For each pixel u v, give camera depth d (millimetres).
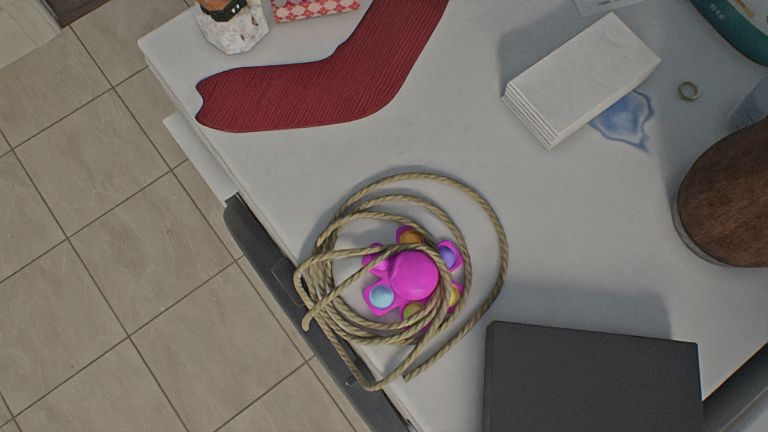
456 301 595
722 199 526
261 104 662
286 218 626
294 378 1522
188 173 1693
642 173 641
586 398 529
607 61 637
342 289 587
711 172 539
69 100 1765
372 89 668
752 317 594
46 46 1822
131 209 1661
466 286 592
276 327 1561
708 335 589
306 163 645
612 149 650
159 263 1614
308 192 635
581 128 658
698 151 649
